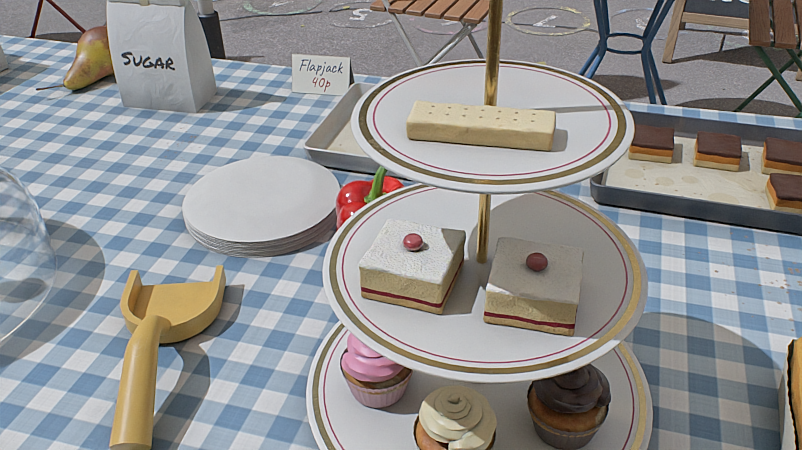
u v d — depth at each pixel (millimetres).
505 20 3302
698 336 655
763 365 626
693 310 682
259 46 3133
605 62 2917
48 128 998
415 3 2177
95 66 1089
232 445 571
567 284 456
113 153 940
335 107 971
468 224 559
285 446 569
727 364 627
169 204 843
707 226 786
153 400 571
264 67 1146
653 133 894
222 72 1134
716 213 780
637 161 886
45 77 1131
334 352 623
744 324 666
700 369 623
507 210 572
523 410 568
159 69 995
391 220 516
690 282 713
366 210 576
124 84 1022
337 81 1054
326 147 931
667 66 2871
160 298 701
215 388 618
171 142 960
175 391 617
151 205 842
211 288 684
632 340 652
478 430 491
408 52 3047
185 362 643
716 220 788
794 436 514
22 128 999
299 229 760
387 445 545
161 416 596
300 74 1062
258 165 843
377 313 481
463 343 457
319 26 3305
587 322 470
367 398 562
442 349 453
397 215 570
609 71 2849
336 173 890
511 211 571
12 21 3419
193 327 658
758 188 833
